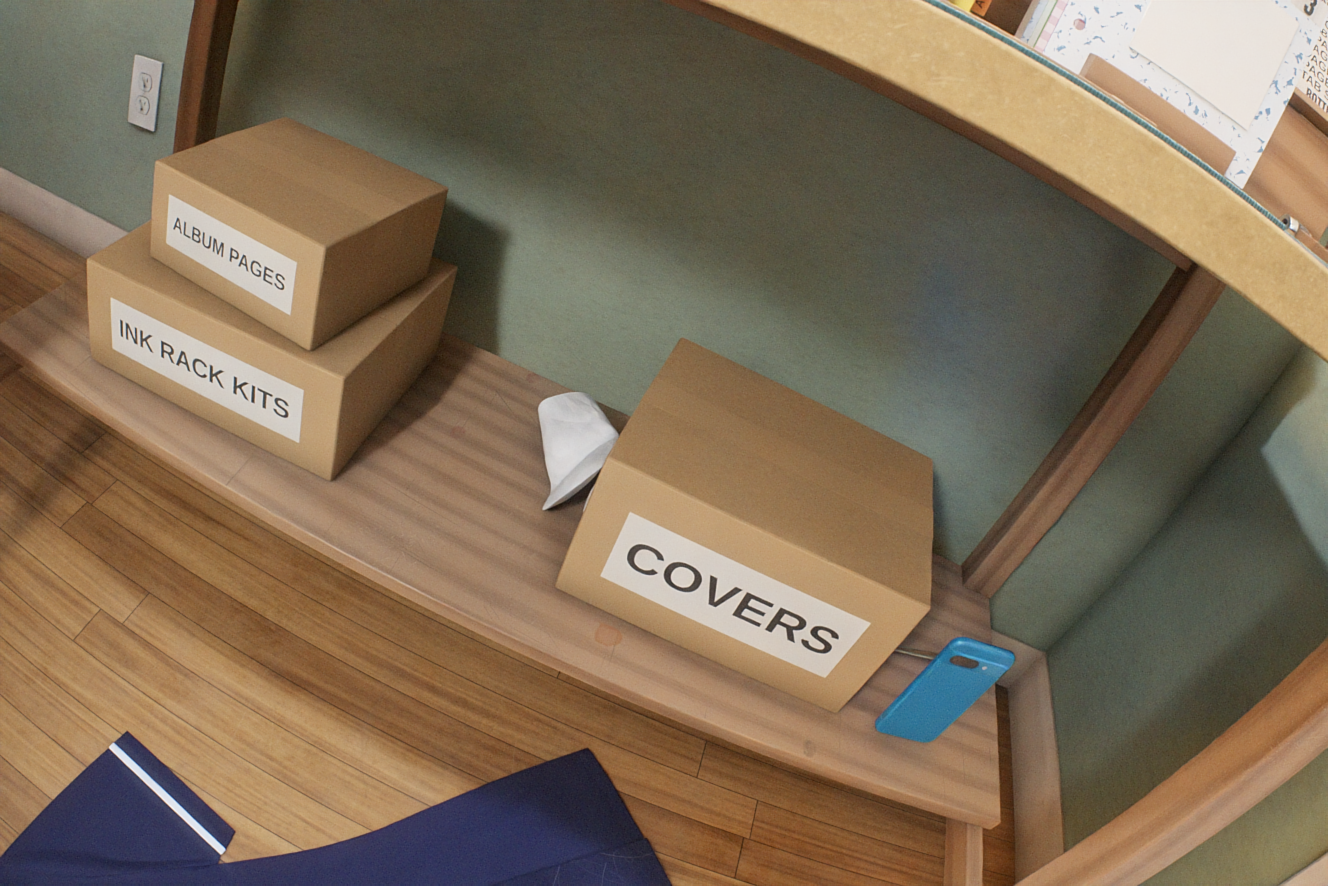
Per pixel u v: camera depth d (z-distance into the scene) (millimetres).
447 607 695
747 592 702
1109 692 951
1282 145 550
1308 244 452
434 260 877
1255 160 402
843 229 896
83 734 617
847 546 687
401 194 735
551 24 832
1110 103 235
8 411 850
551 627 721
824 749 720
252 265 652
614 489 678
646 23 814
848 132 836
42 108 1011
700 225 931
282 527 695
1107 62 386
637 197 928
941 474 1037
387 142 949
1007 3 561
